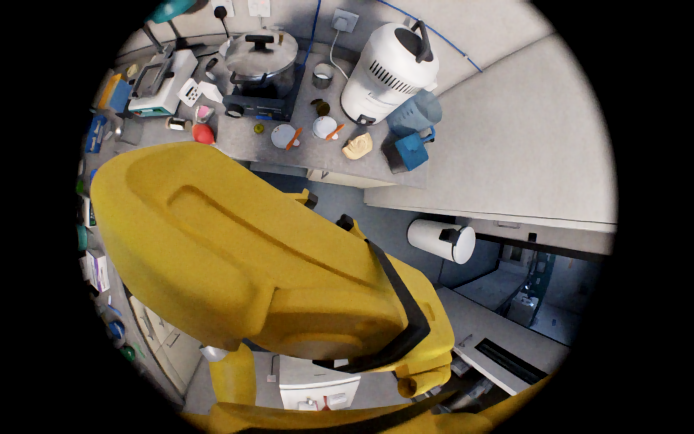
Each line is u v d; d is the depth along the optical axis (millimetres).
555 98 165
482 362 544
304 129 517
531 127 269
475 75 440
